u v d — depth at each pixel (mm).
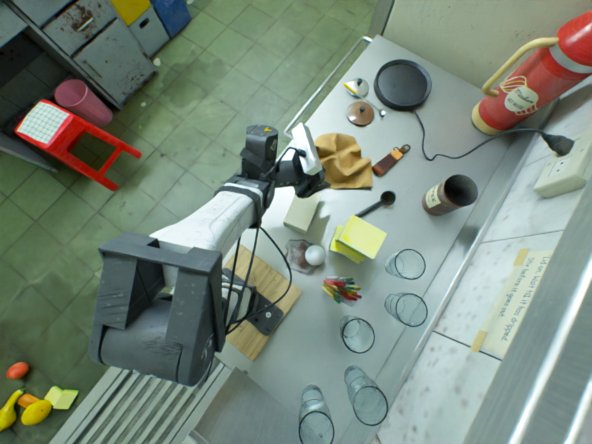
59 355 1356
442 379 407
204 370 215
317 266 615
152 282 205
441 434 348
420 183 665
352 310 591
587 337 73
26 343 1372
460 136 698
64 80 1643
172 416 543
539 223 432
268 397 534
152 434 582
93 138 1668
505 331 358
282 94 1742
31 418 1180
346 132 703
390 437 429
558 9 547
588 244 90
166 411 593
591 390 66
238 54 1824
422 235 632
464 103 723
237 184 374
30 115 1203
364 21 1890
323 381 556
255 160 383
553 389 72
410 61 733
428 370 449
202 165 1618
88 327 1389
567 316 82
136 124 1692
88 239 1507
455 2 644
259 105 1721
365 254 499
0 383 1326
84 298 1426
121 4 1486
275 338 577
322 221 642
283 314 573
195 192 1574
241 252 607
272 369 562
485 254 511
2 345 1370
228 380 492
